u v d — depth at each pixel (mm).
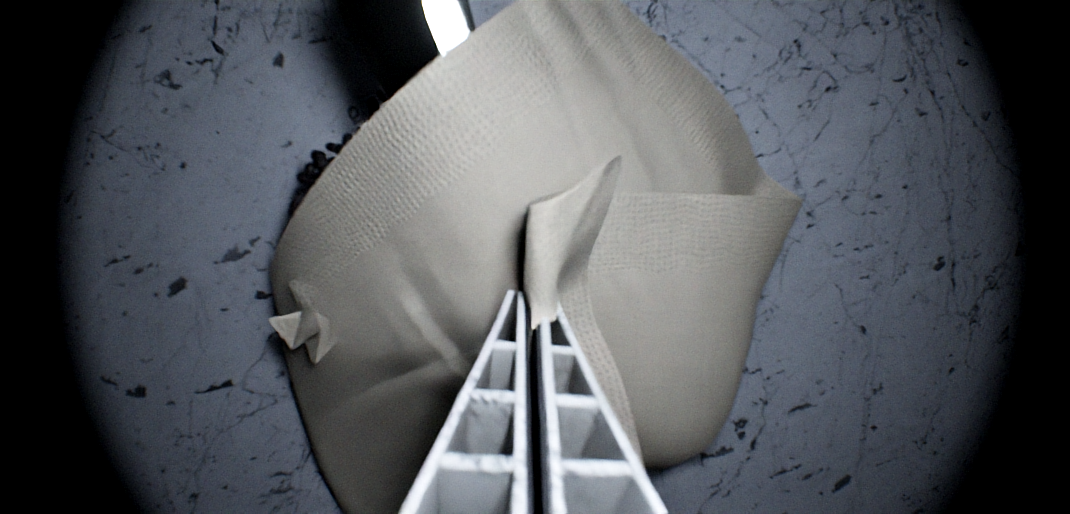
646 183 129
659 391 132
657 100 132
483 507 68
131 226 180
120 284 180
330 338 133
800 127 194
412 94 99
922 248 201
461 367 133
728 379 138
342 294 127
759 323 198
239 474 188
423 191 110
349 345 134
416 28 94
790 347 199
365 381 145
